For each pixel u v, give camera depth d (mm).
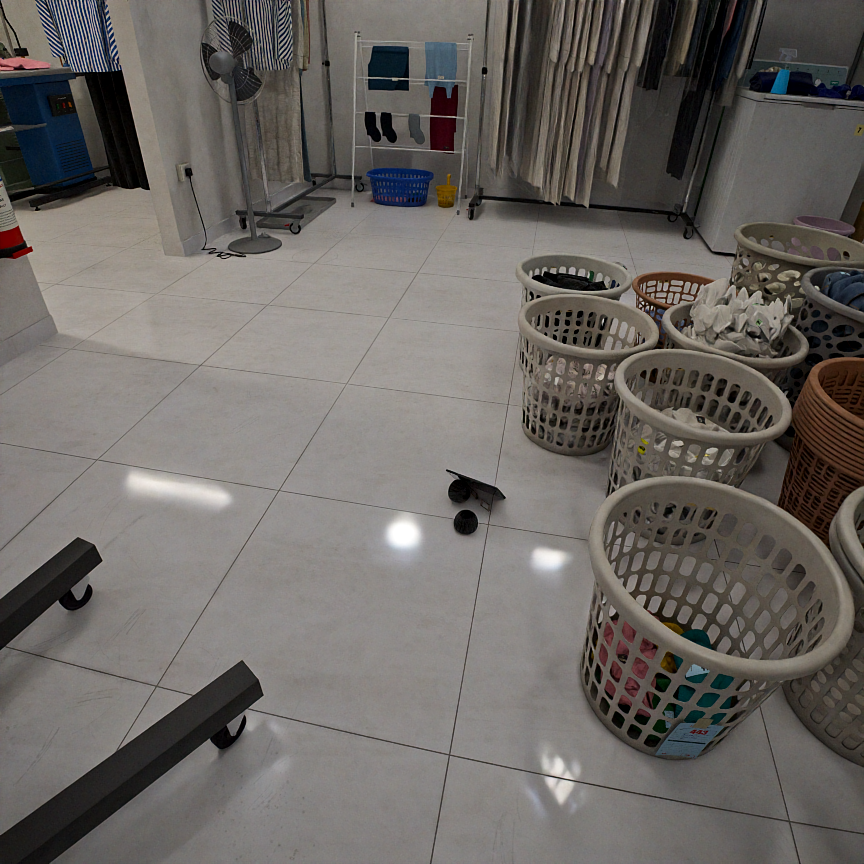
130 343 2323
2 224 1903
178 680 1121
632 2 3106
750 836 910
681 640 774
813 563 928
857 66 3507
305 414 1920
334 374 2148
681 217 3837
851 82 3567
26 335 2239
